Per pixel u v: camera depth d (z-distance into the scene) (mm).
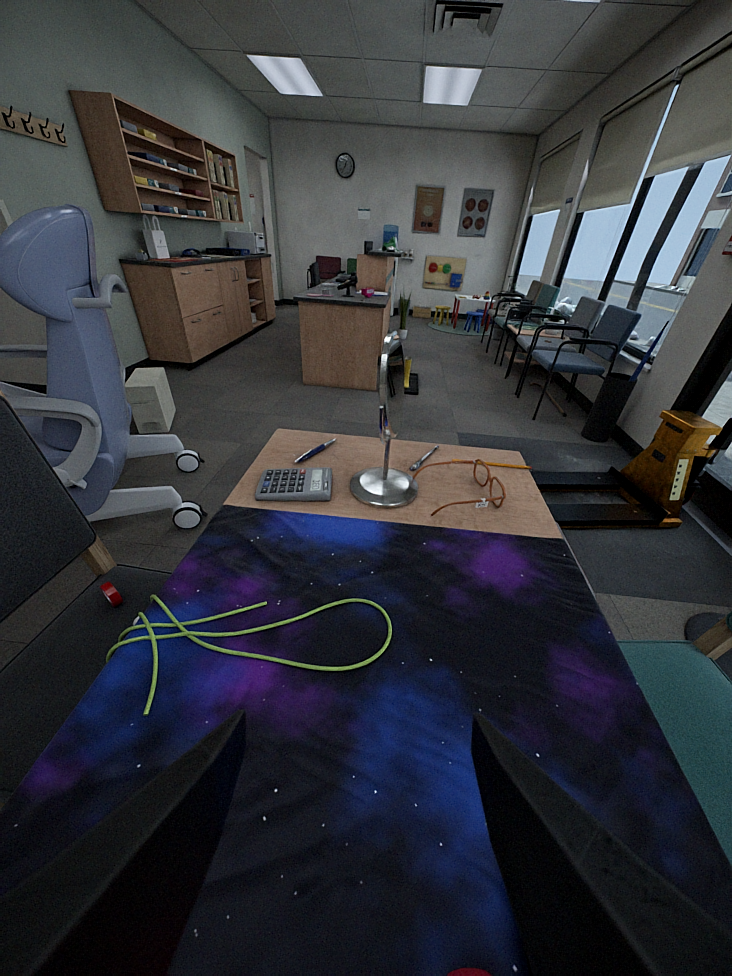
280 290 6856
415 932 267
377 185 5914
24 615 1276
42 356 1598
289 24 3037
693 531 1920
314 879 286
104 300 1183
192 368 3558
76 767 335
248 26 3113
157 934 52
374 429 2699
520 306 4062
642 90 2942
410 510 689
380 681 418
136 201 2750
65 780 326
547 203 4893
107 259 2874
